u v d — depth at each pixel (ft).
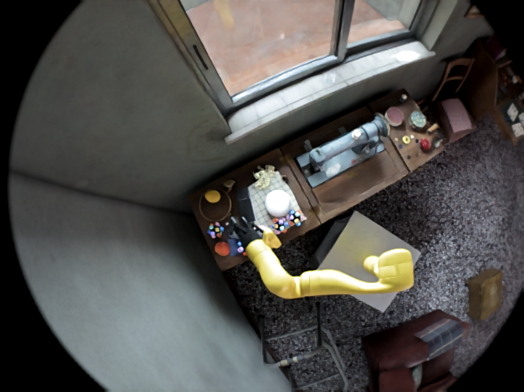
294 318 5.965
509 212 5.657
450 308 5.419
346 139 3.480
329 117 4.569
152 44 1.399
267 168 4.204
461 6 2.054
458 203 6.032
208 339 3.600
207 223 4.131
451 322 3.981
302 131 4.624
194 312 3.788
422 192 6.237
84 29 0.884
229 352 3.909
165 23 1.525
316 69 3.371
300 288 2.004
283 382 4.982
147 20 1.170
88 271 2.009
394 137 4.025
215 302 4.806
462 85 4.844
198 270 4.960
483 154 6.179
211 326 4.003
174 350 2.598
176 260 4.293
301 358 3.248
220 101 3.085
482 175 6.065
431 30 2.962
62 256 1.697
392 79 4.057
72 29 0.808
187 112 2.444
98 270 2.191
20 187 1.346
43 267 1.340
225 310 5.009
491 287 4.316
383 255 1.769
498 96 3.990
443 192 6.157
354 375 5.369
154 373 1.918
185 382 2.259
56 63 0.924
